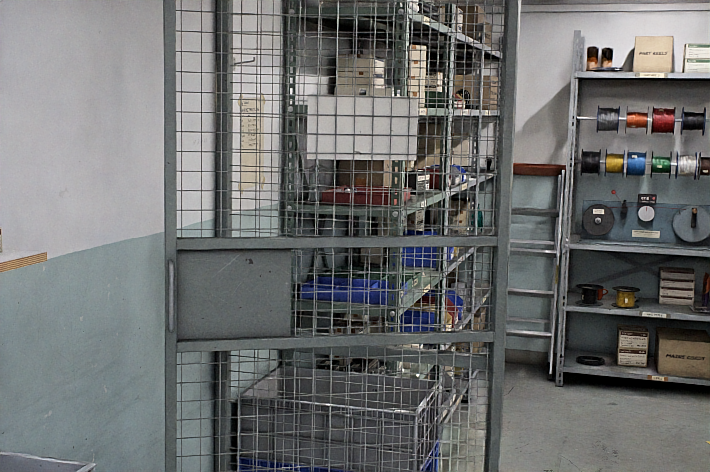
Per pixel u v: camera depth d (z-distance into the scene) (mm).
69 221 2198
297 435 3108
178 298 2517
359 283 3807
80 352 2275
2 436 2007
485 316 6138
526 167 5862
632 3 5680
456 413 5064
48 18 2078
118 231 2412
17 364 2041
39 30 2049
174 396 2523
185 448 2865
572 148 5429
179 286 2514
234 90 3063
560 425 4913
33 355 2094
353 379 3444
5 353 1999
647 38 5350
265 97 3325
